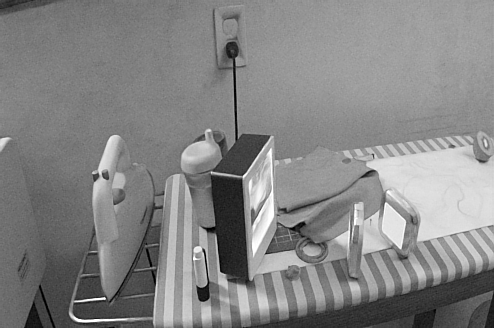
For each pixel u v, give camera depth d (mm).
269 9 924
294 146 1051
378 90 1026
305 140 1049
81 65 909
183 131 999
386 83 1022
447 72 1033
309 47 967
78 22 874
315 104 1019
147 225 774
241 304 592
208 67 953
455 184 790
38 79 904
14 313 773
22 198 877
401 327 1340
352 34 968
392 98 1039
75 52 897
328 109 1028
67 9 860
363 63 997
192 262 674
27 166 974
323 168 865
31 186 994
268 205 672
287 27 944
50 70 901
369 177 805
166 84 954
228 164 590
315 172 844
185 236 732
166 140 1002
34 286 890
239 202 572
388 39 982
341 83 1008
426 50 1004
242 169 574
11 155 837
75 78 917
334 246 675
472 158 869
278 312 584
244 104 996
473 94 1065
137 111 967
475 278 685
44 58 889
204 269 585
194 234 735
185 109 981
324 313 622
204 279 589
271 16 930
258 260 640
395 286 600
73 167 993
